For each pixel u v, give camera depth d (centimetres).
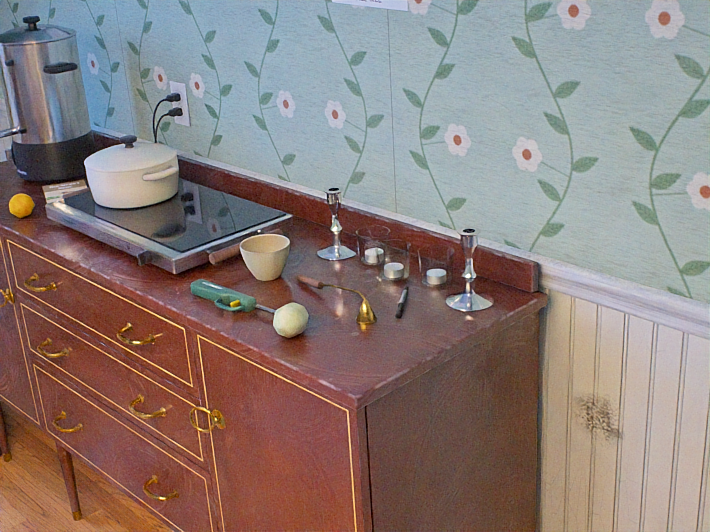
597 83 166.4
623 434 185.7
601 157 170.4
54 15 296.3
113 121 290.3
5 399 281.6
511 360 185.4
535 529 211.7
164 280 201.1
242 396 183.3
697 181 158.5
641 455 184.1
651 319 172.2
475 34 182.1
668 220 164.7
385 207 215.1
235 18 232.7
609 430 187.9
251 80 235.7
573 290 182.7
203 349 188.5
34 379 259.6
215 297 188.9
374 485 166.1
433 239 199.7
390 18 196.4
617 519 193.7
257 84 234.5
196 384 194.9
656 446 180.8
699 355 168.0
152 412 213.6
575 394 191.3
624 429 185.1
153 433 216.6
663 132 160.2
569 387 192.0
